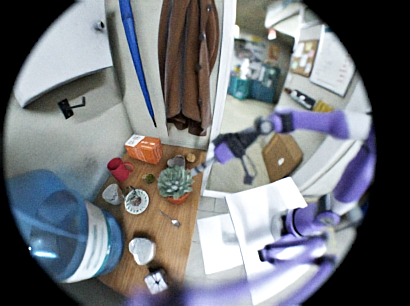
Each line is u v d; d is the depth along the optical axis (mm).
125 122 605
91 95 333
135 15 223
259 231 296
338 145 382
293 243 117
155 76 427
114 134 531
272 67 2857
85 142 355
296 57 714
